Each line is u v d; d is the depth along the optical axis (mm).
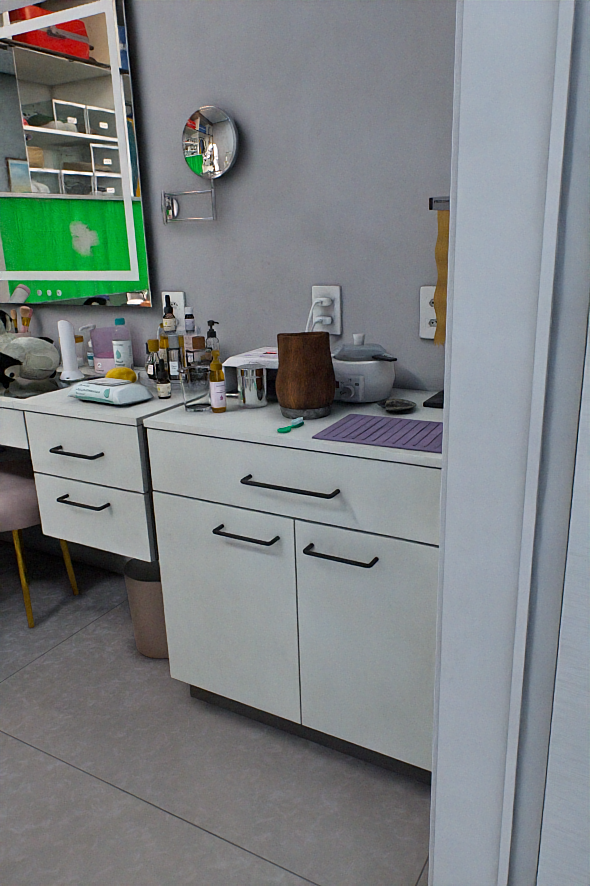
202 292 1937
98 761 1566
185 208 1889
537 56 701
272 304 1834
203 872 1283
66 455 1619
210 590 1553
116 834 1372
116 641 2032
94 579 2409
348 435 1320
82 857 1323
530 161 730
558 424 790
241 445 1396
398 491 1244
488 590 890
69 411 1621
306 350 1412
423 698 1340
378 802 1426
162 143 1870
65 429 1651
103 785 1496
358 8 1519
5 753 1600
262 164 1738
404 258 1620
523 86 714
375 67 1535
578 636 803
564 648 816
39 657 1967
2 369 1831
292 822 1385
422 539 1246
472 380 826
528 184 737
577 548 776
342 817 1393
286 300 1809
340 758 1549
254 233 1803
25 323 2227
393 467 1236
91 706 1752
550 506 820
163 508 1557
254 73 1682
